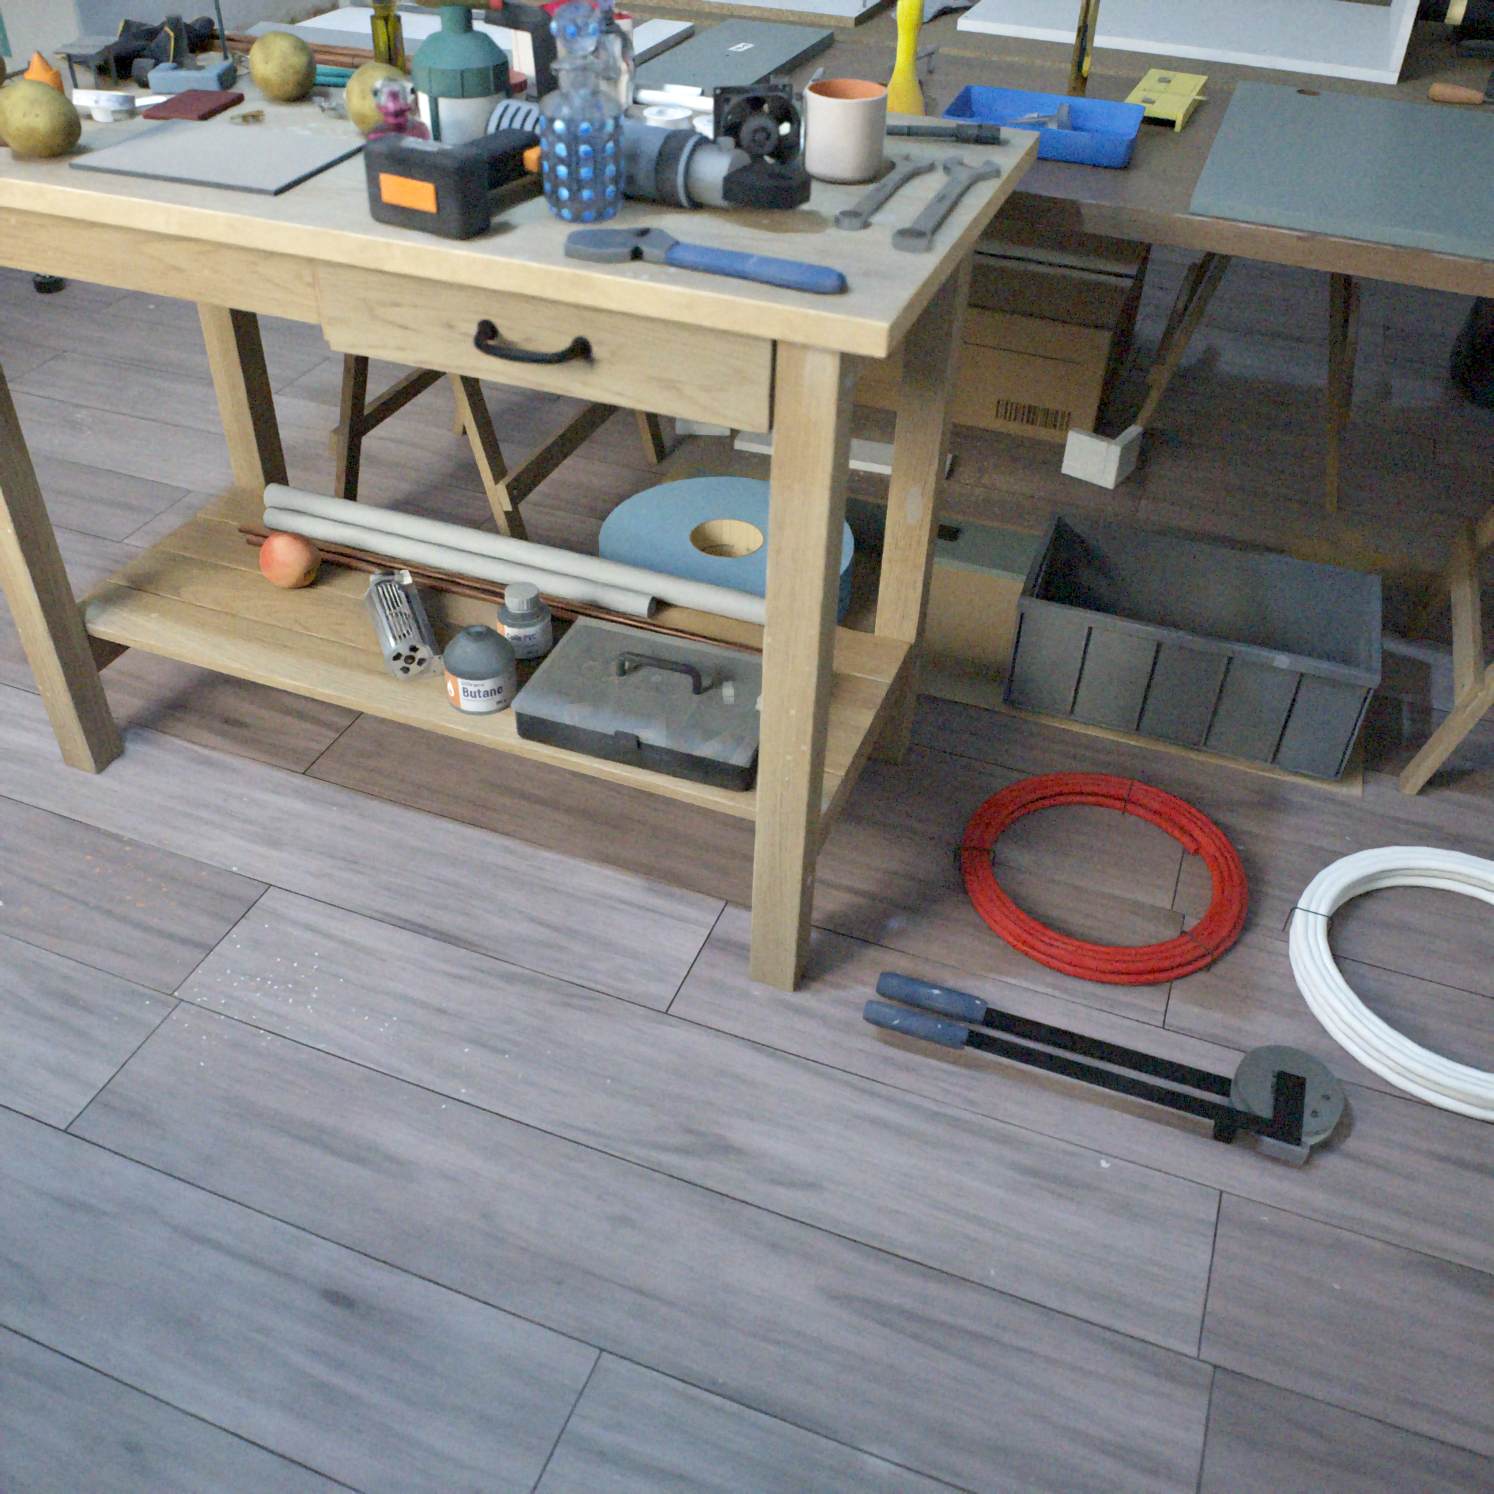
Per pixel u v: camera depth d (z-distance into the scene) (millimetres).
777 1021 1652
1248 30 2372
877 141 1353
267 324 3198
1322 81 2182
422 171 1196
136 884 1797
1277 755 2010
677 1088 1573
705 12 2428
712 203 1277
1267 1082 1552
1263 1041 1645
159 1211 1432
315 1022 1631
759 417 1232
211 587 1946
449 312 1285
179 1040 1605
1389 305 3480
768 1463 1253
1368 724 2129
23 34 4478
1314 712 1948
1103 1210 1464
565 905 1790
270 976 1684
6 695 2098
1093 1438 1276
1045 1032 1629
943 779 2002
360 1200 1450
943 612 2328
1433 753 1948
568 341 1258
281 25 2071
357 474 2425
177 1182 1460
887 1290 1388
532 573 1940
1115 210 1608
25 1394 1278
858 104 1319
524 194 1325
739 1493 1231
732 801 1625
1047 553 2140
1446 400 3051
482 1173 1480
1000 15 2395
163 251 1387
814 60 2096
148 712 2075
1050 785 1950
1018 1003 1682
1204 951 1718
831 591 1356
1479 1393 1314
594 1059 1601
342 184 1338
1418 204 1589
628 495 2616
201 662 1826
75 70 1659
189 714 2074
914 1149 1518
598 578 1948
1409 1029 1663
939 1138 1529
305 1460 1242
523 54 1548
